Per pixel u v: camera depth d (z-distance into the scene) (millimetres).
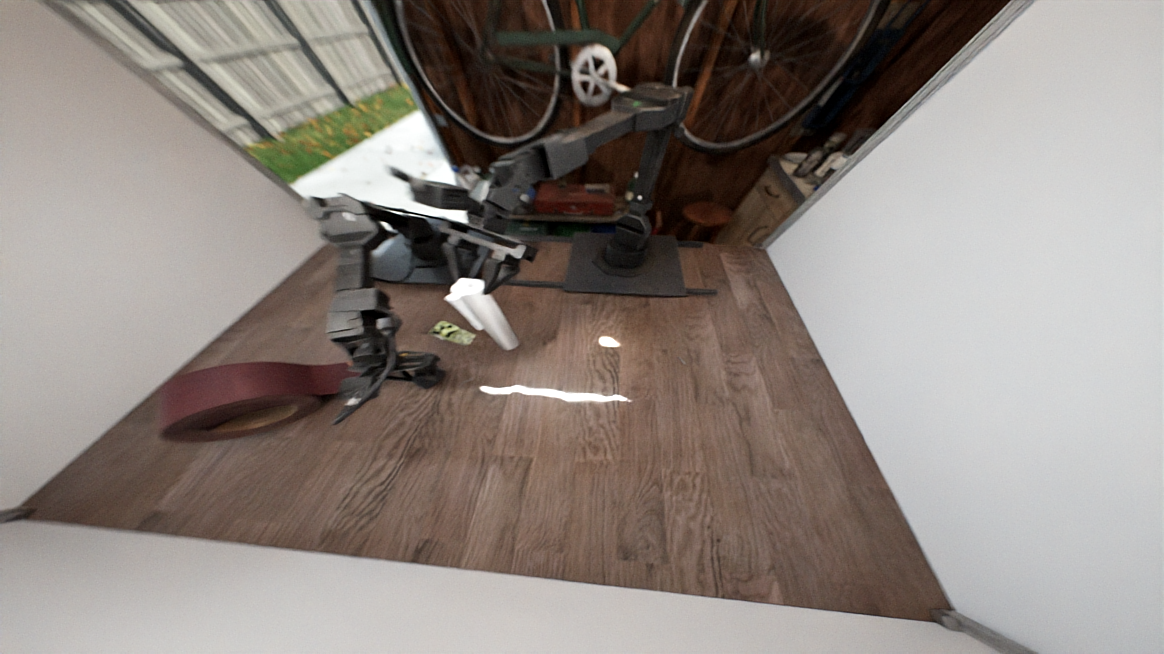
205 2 3118
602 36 798
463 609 307
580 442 489
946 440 379
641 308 690
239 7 3391
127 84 494
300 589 319
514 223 1683
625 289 699
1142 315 253
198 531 414
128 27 2661
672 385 557
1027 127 336
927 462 397
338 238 422
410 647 253
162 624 257
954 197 399
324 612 287
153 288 547
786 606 357
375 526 416
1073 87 305
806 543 398
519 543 402
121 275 509
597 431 501
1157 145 255
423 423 514
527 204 303
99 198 478
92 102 462
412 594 325
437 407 533
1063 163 306
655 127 358
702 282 747
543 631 284
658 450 480
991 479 335
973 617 337
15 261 415
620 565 385
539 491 443
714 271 775
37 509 434
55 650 225
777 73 1071
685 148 1391
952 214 399
